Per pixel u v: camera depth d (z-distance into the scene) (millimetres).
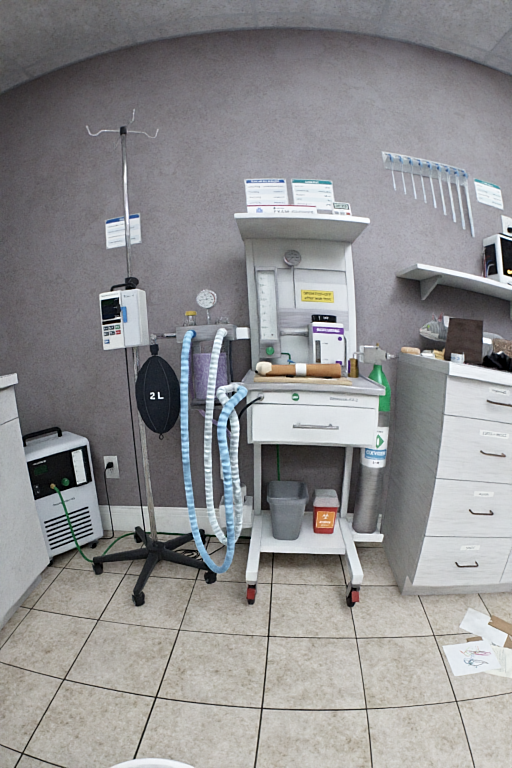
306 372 1095
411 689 957
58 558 1806
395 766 735
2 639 1281
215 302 1194
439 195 979
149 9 522
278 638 1252
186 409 1154
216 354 1083
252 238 1202
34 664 1174
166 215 1301
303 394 1094
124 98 994
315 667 1112
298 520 1457
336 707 957
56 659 1201
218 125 1037
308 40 663
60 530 1666
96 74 910
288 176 1119
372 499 1423
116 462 1869
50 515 1614
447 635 1126
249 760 837
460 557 1171
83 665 1178
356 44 613
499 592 1266
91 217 1343
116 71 898
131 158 1174
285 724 931
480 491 1053
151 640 1286
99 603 1484
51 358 1694
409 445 1333
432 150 865
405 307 1282
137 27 648
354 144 964
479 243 1030
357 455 1623
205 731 935
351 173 1046
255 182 1160
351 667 1087
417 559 1230
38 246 1437
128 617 1402
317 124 949
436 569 1212
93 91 973
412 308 1275
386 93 757
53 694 1058
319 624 1291
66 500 1644
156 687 1092
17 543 1349
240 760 840
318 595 1441
